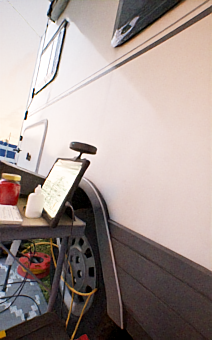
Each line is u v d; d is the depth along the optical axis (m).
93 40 1.160
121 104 0.807
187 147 0.523
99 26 1.125
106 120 0.879
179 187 0.520
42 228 0.476
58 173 0.641
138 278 0.553
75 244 1.042
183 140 0.537
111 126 0.837
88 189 0.837
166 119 0.599
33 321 0.410
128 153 0.715
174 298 0.460
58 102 1.484
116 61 0.902
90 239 0.899
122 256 0.621
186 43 0.591
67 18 1.690
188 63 0.571
